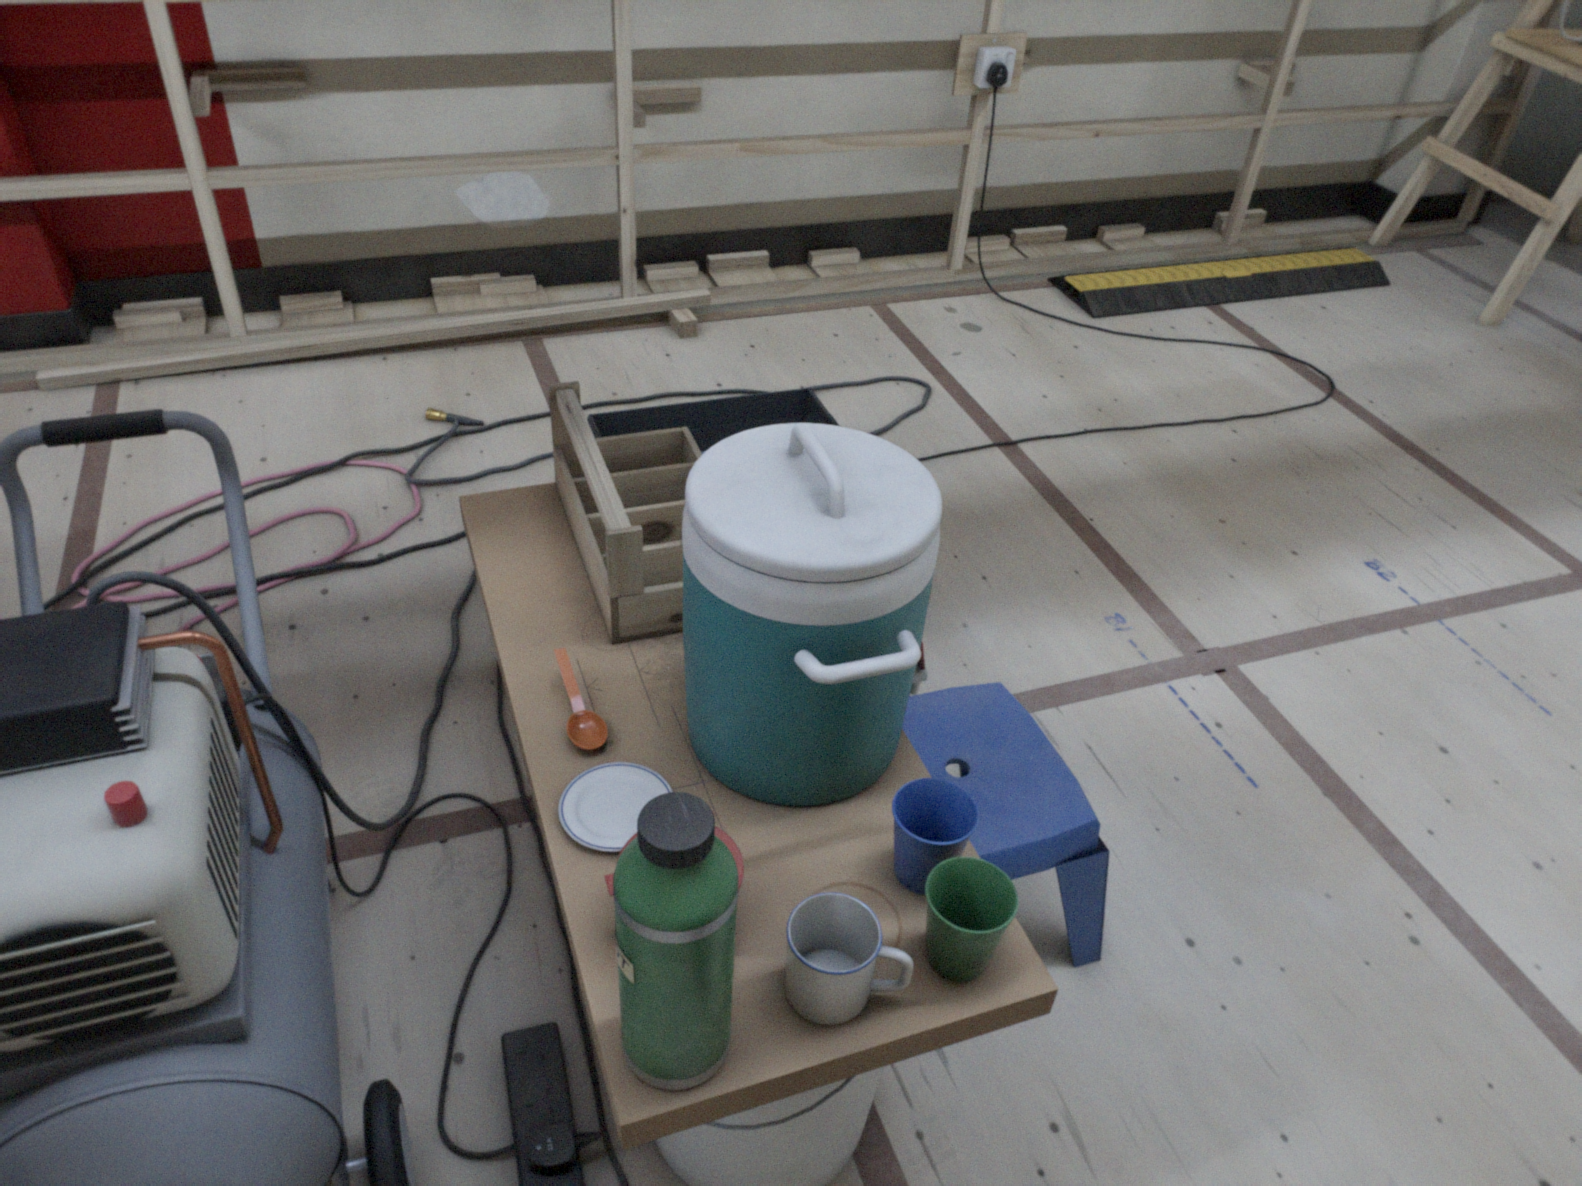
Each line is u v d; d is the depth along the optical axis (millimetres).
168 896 887
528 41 2698
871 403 2685
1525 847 1752
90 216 2616
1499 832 1773
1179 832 1736
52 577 2039
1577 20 3672
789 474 1087
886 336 2957
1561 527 2446
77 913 864
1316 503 2464
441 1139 1320
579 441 1424
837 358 2848
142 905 878
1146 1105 1400
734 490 1064
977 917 1070
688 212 3079
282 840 1221
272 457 2370
